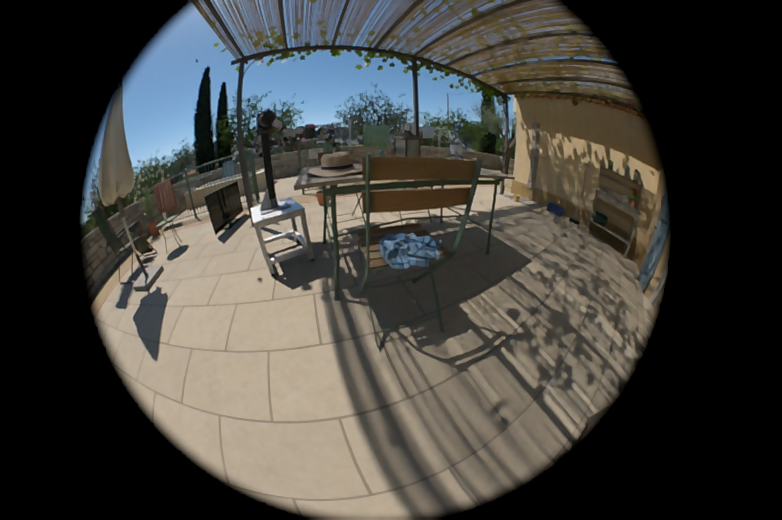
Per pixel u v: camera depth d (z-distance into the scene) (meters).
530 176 3.204
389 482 0.164
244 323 0.843
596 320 0.493
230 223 2.273
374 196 0.528
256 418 0.354
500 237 1.780
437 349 0.758
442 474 0.165
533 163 3.022
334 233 0.944
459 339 0.791
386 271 1.371
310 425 0.397
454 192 0.580
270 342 0.765
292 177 6.124
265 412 0.399
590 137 1.362
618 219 1.102
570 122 1.702
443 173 0.513
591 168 1.577
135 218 1.492
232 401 0.382
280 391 0.521
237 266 1.367
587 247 1.354
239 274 1.270
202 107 4.975
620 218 1.048
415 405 0.501
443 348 0.758
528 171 3.240
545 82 1.436
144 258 1.199
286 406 0.458
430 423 0.410
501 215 2.406
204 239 1.845
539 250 1.468
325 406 0.495
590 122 1.214
